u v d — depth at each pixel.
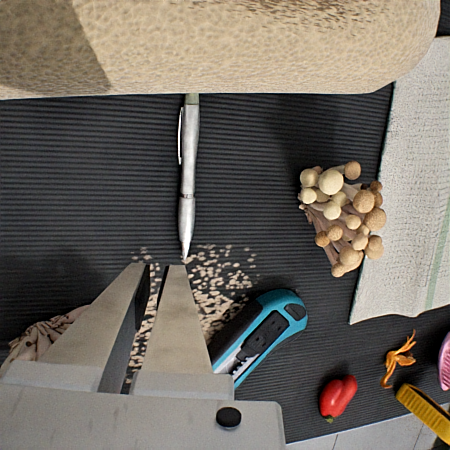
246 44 0.279
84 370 0.147
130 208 0.414
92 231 0.408
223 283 0.470
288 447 1.512
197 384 0.144
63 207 0.393
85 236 0.407
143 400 0.130
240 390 0.520
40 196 0.383
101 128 0.385
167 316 0.190
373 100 0.469
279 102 0.434
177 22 0.256
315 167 0.426
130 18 0.246
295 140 0.451
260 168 0.447
